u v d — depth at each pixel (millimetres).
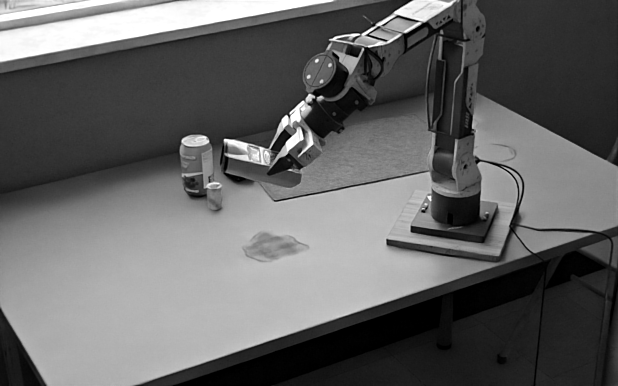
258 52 2477
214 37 2405
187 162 2220
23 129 2268
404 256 2042
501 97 2913
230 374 2825
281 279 1974
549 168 2365
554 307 3236
